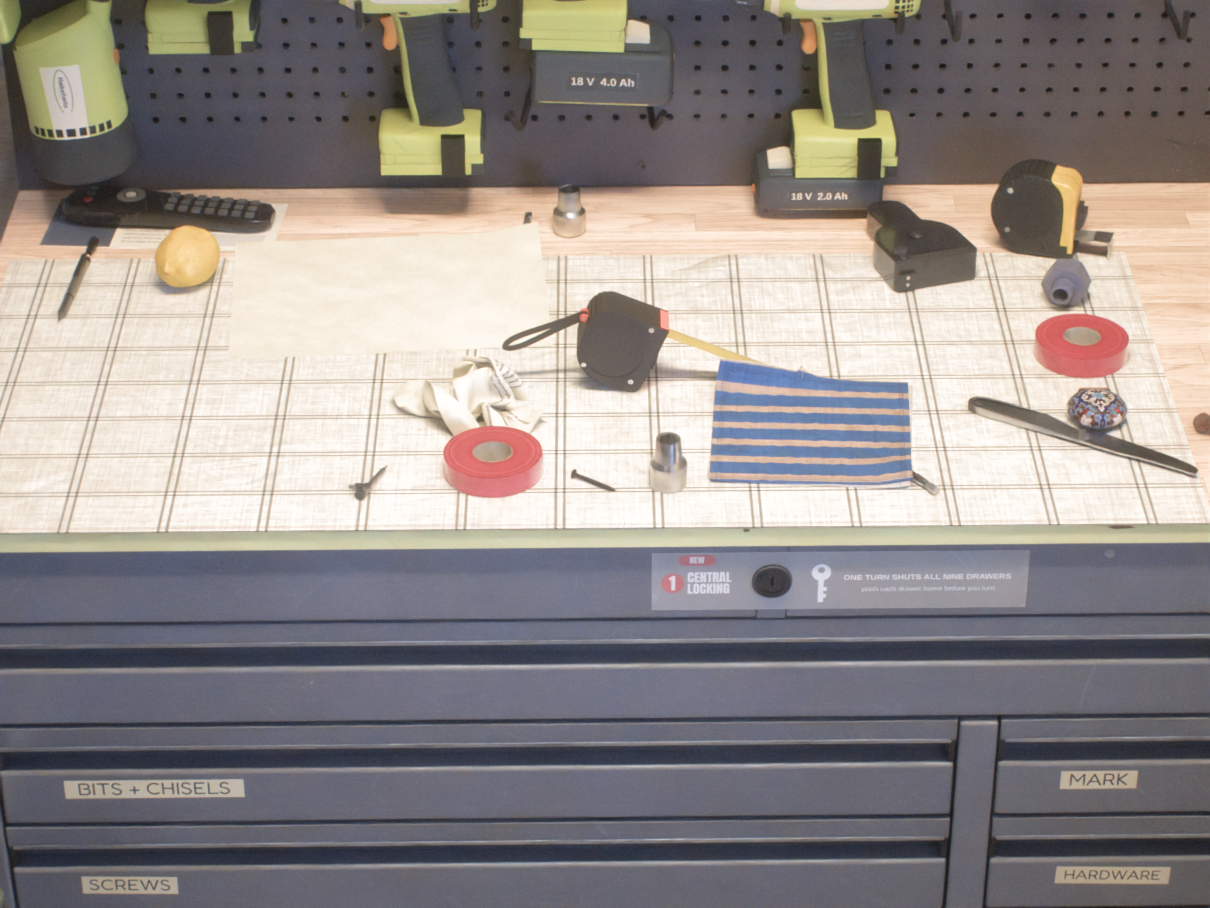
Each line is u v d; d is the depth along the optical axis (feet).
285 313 8.468
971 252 8.590
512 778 8.015
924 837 8.152
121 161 8.801
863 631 7.765
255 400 8.059
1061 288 8.431
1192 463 7.794
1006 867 8.221
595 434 7.912
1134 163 9.161
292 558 7.596
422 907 8.263
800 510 7.598
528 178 9.152
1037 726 7.949
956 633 7.774
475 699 7.865
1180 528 7.568
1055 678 7.861
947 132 9.091
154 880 8.190
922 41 8.922
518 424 7.945
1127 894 8.284
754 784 8.042
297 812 8.067
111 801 8.034
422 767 8.001
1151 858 8.218
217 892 8.220
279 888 8.216
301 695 7.847
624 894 8.250
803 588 7.676
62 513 7.579
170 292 8.576
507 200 9.087
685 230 8.920
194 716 7.880
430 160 8.814
